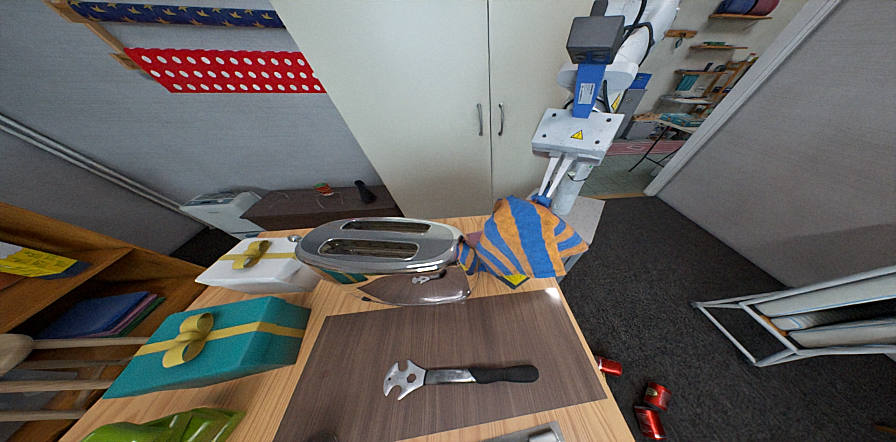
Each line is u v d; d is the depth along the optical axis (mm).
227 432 279
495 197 1311
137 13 748
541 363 356
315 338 380
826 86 1155
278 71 928
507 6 609
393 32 622
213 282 369
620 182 2531
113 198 1326
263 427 291
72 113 1020
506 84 782
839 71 1109
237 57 875
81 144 1136
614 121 269
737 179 1600
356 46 636
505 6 609
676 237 1795
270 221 1284
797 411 930
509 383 334
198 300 431
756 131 1454
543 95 833
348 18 586
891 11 958
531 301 443
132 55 829
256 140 1244
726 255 1647
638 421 874
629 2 259
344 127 1252
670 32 2783
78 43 838
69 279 875
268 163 1376
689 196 1967
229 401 311
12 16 763
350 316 410
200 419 258
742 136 1530
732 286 1427
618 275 1475
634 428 876
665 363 1063
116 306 1060
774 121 1365
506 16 627
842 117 1124
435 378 324
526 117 900
